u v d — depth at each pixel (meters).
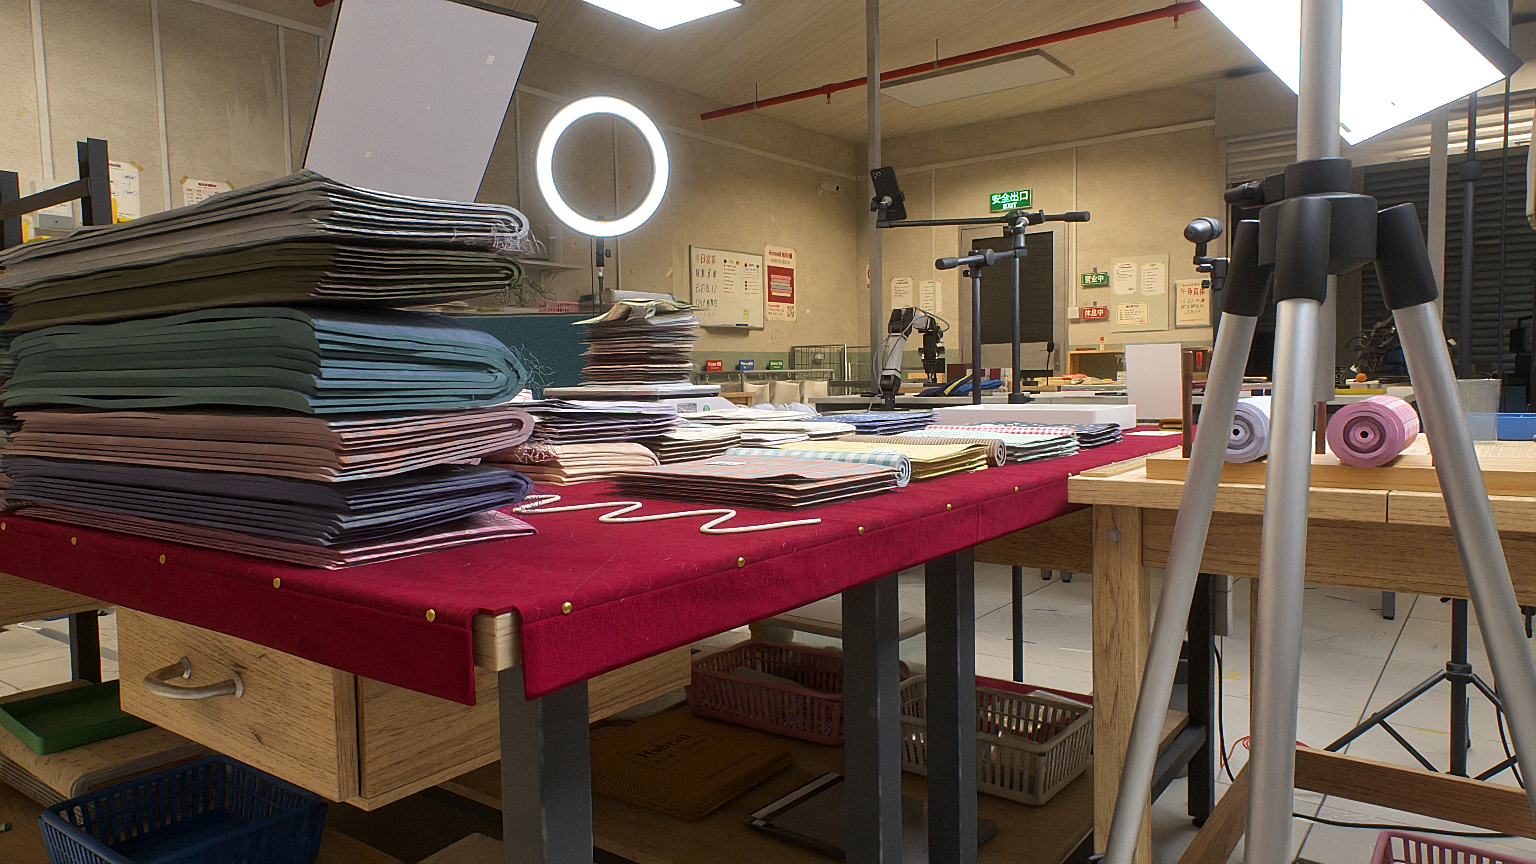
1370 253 0.567
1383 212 0.576
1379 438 0.941
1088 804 1.519
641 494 0.977
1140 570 1.091
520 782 0.606
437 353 0.687
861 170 8.944
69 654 3.330
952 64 6.095
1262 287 0.624
